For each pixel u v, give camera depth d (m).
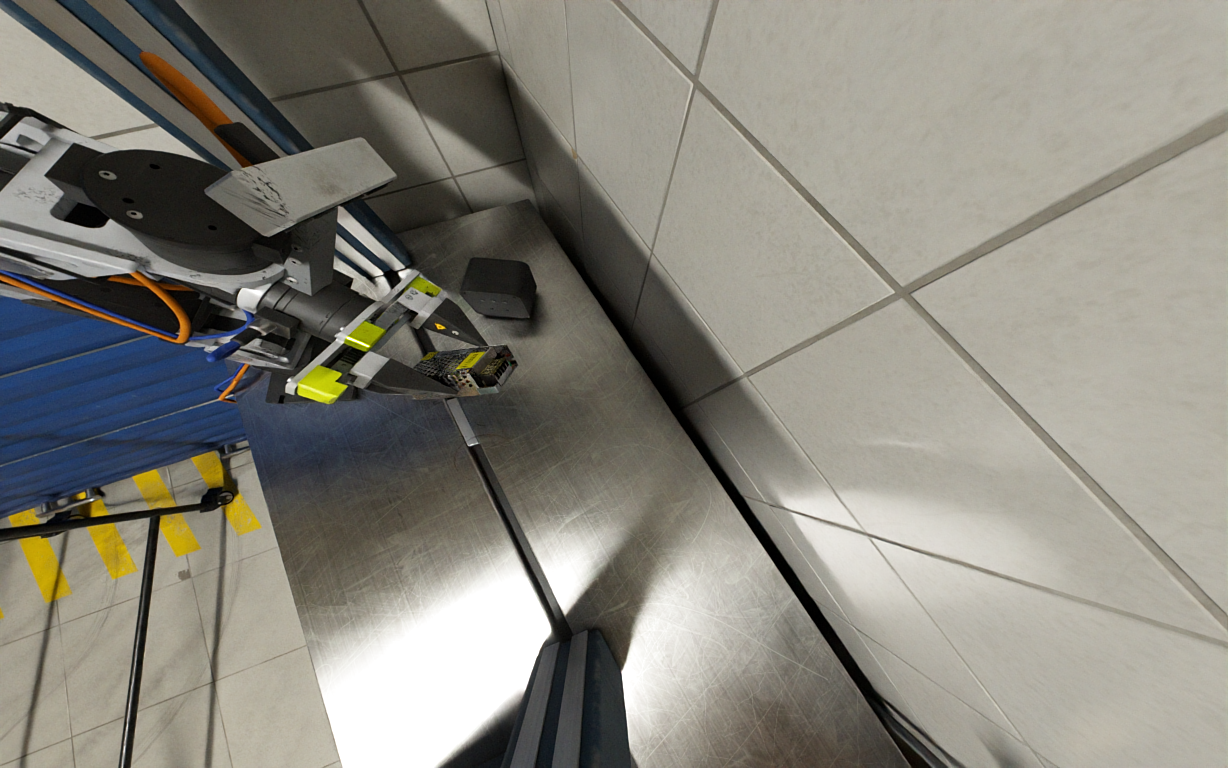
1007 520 0.170
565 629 0.450
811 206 0.177
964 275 0.133
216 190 0.139
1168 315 0.096
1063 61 0.090
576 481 0.496
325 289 0.240
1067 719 0.201
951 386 0.160
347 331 0.239
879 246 0.156
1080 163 0.096
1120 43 0.082
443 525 0.475
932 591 0.249
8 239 0.153
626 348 0.560
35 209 0.160
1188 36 0.075
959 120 0.113
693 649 0.435
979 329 0.138
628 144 0.298
